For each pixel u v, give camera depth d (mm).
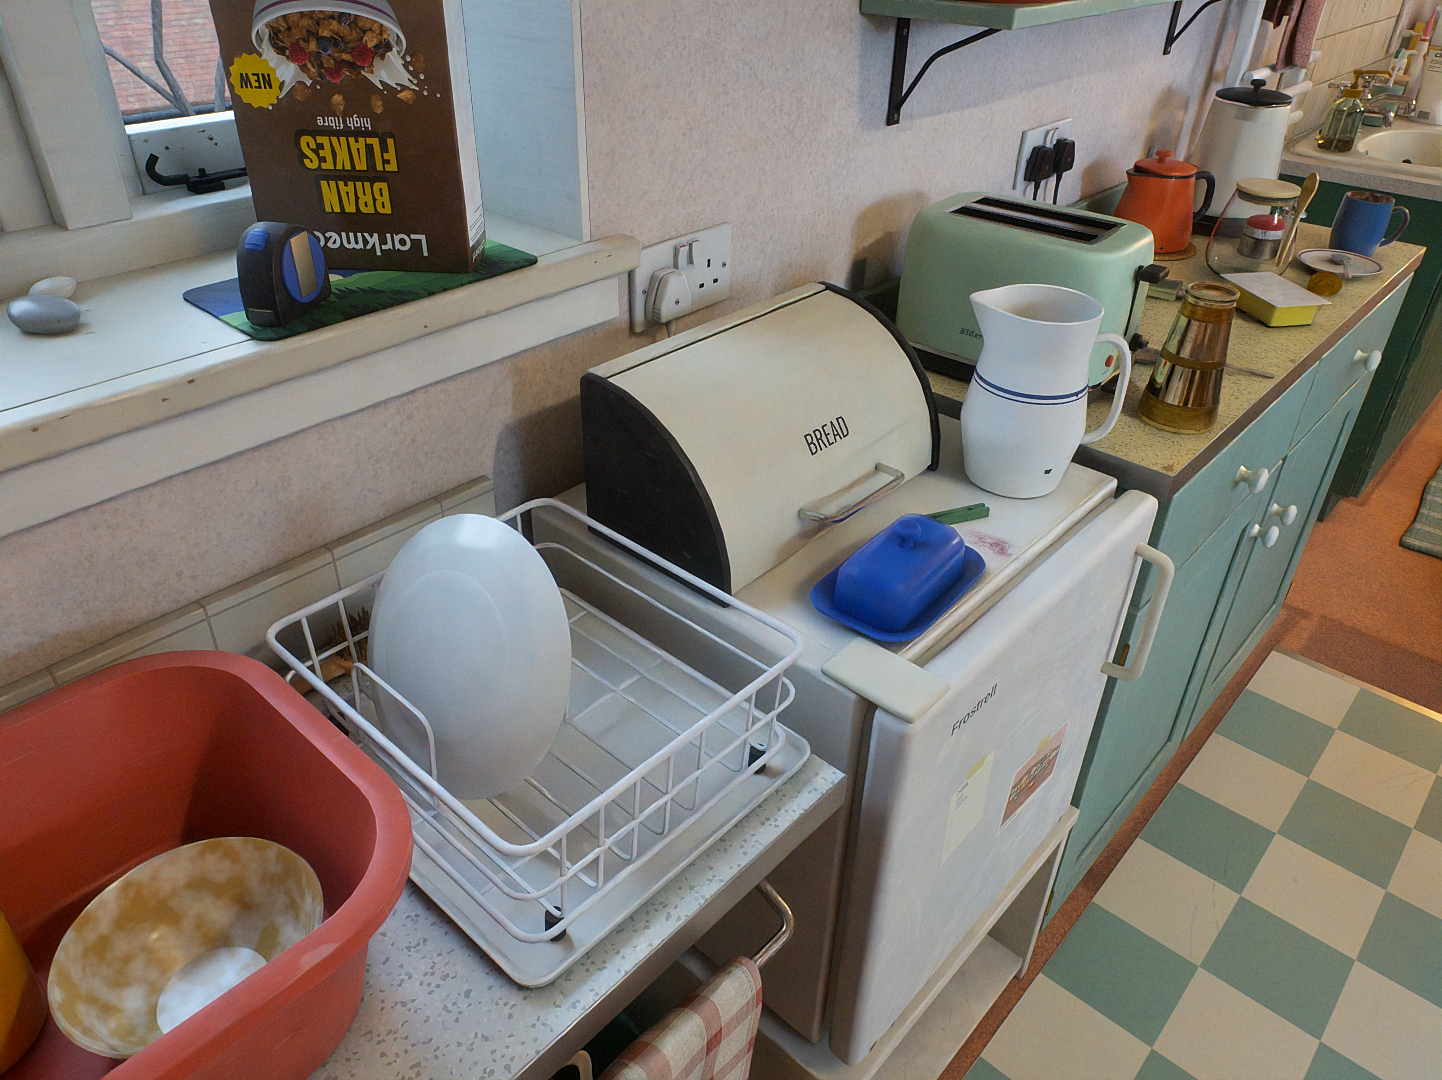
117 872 724
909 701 805
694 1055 688
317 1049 599
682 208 1093
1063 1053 1489
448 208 884
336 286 883
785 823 779
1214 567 1523
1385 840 1829
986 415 1044
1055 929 1666
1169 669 1567
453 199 880
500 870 734
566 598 997
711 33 1029
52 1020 633
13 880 676
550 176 1002
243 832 749
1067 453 1052
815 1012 1061
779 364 995
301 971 515
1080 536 1031
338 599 805
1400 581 2506
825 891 962
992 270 1207
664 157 1045
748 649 896
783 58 1120
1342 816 1874
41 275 867
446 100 836
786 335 1031
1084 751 1289
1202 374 1161
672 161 1056
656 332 1136
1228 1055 1491
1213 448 1196
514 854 601
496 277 919
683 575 837
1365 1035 1521
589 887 723
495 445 1024
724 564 893
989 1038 1508
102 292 870
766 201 1191
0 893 673
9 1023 596
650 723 862
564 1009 650
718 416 922
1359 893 1733
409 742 759
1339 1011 1552
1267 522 1670
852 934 959
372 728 682
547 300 981
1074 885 1622
